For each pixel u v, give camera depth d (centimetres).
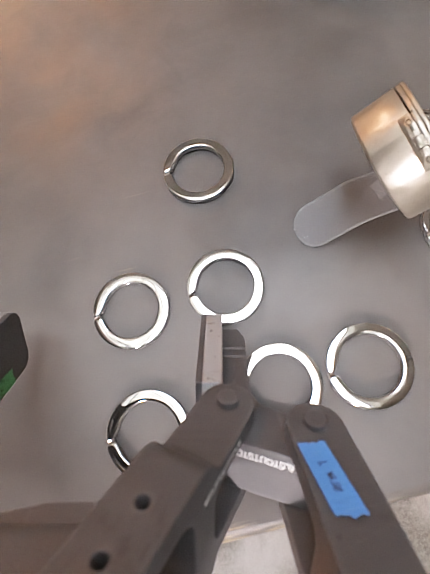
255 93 16.7
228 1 18.3
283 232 14.8
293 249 14.6
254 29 17.7
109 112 17.2
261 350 13.3
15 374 12.2
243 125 16.3
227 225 15.1
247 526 12.2
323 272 14.2
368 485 6.3
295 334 13.7
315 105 16.3
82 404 13.7
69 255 15.4
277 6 18.0
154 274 14.8
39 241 15.7
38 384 14.1
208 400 8.2
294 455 7.1
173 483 5.8
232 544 88.6
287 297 14.1
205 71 17.3
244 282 14.4
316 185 15.2
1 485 13.2
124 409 13.2
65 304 14.8
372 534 5.6
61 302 14.9
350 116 16.0
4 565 5.3
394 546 5.5
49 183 16.4
